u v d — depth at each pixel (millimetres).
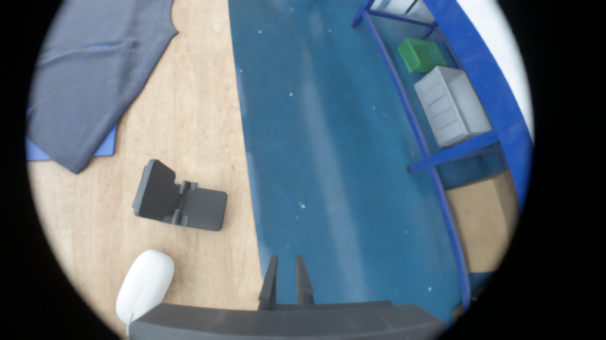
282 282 1064
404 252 1286
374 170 1460
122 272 296
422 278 1246
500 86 884
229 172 399
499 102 897
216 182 386
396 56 2024
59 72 370
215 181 387
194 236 344
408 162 1563
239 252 352
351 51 1871
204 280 323
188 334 56
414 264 1270
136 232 324
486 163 1814
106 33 429
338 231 1238
